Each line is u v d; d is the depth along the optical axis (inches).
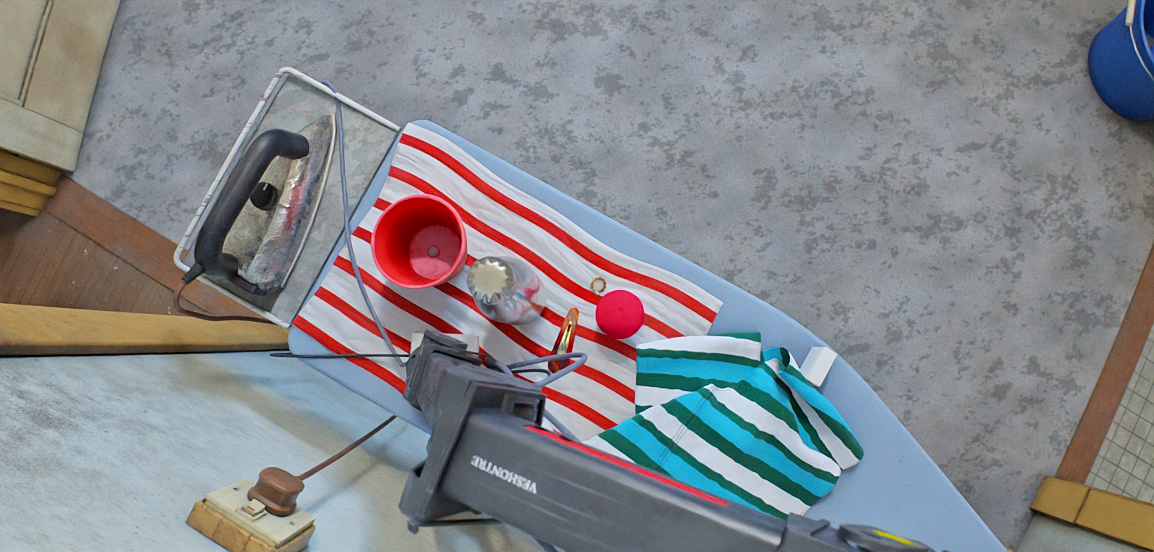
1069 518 59.19
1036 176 67.50
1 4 54.20
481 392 15.69
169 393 30.26
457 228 32.04
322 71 68.86
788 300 66.89
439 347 26.66
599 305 31.38
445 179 33.57
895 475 32.46
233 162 68.32
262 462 28.92
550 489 14.11
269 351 47.40
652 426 32.10
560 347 32.98
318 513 27.19
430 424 21.22
